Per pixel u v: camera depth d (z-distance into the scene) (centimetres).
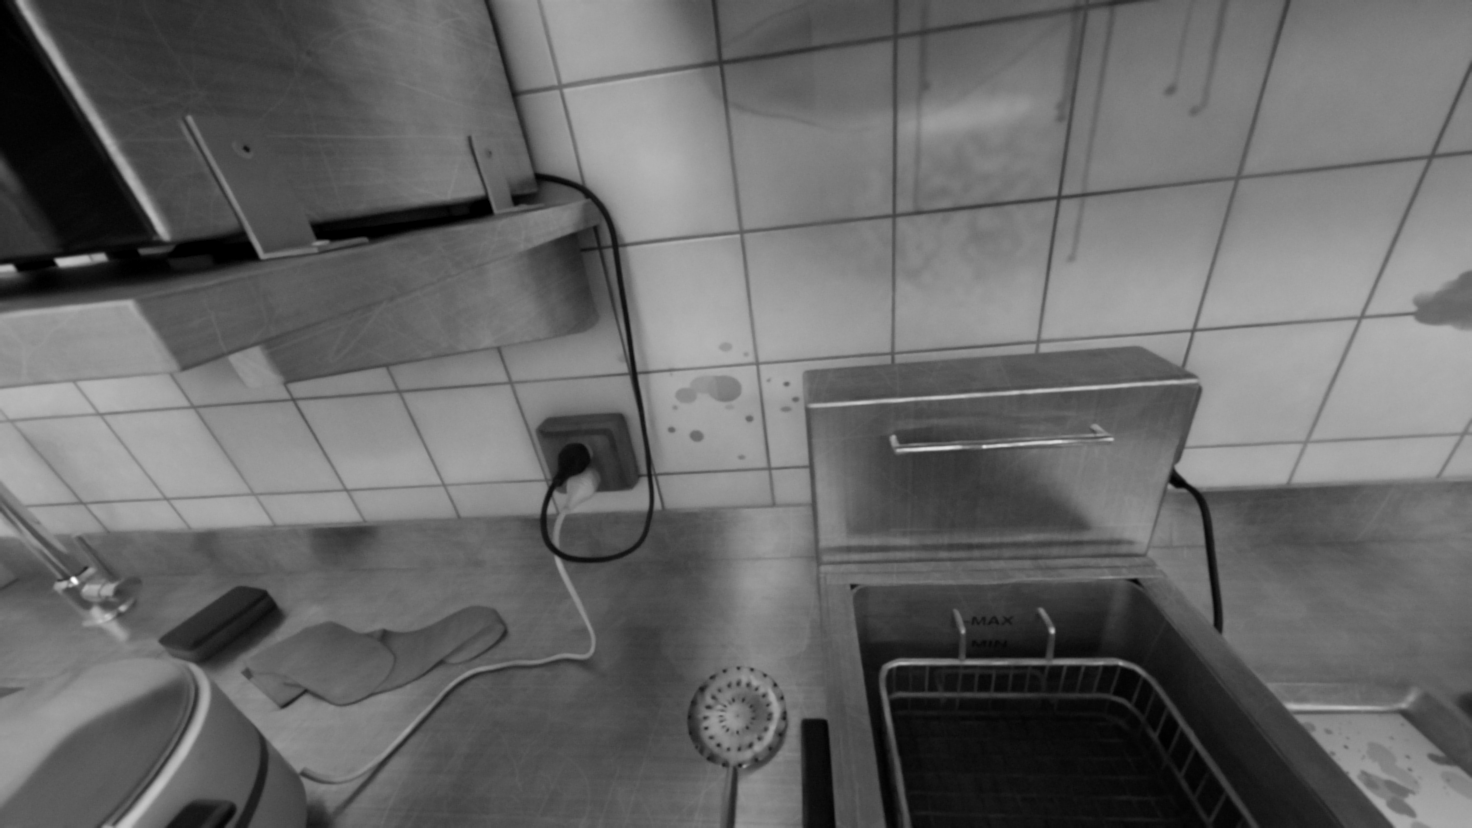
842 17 41.5
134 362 15.3
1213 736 30.6
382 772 48.4
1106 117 43.2
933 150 45.3
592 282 53.5
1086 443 32.8
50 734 33.2
